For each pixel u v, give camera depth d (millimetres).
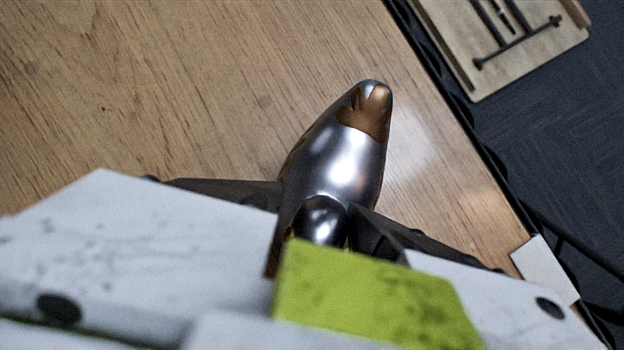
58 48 231
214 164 227
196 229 55
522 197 1320
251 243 56
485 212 234
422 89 244
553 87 1396
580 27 1411
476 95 1348
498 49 1364
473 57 1371
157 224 53
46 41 231
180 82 233
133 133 226
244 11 244
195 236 53
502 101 1372
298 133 233
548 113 1378
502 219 234
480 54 1375
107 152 223
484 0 1412
